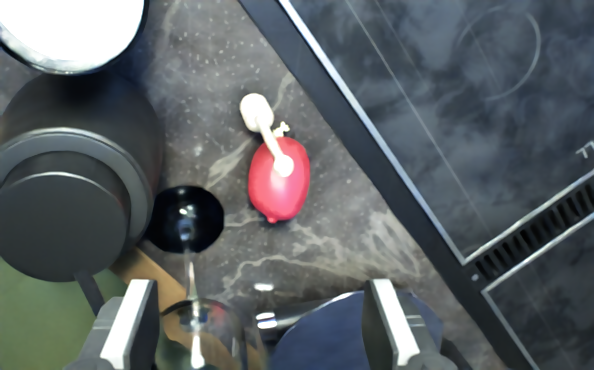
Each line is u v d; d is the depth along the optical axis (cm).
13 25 24.0
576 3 42.6
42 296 80.8
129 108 32.2
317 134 42.6
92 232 27.1
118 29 25.0
